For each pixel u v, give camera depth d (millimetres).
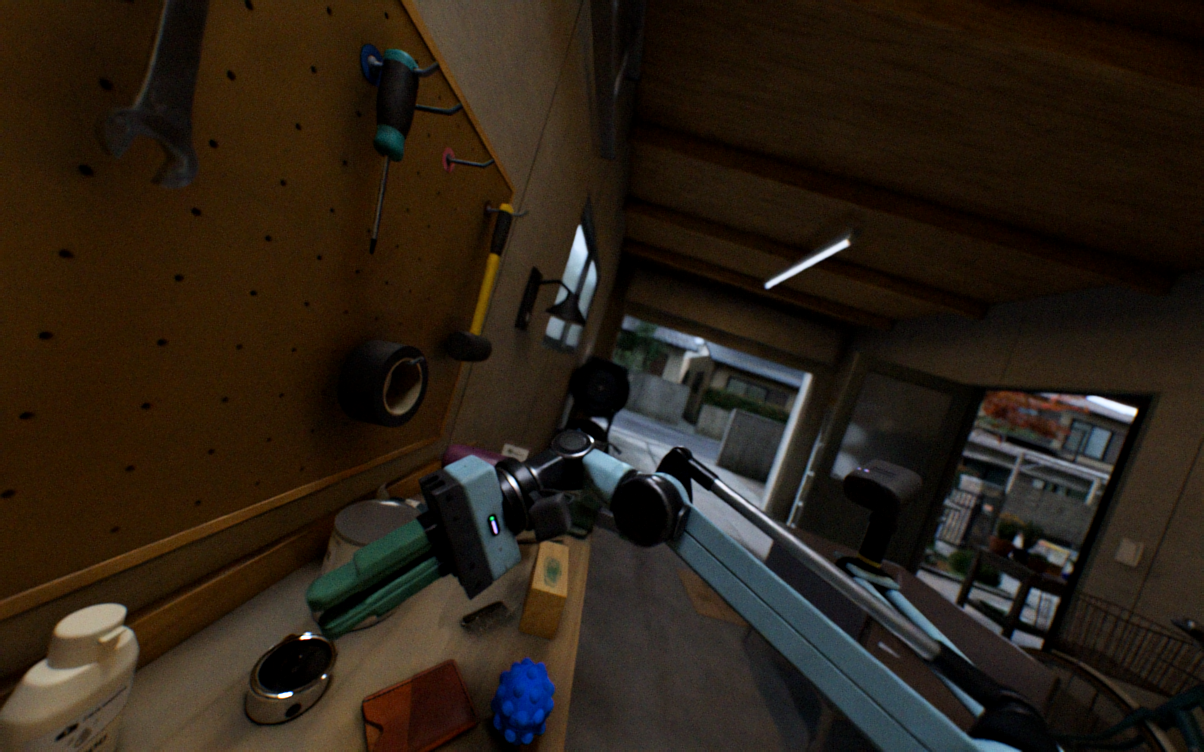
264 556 412
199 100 234
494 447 1324
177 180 204
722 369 14178
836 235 2461
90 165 199
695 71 1567
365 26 326
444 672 393
